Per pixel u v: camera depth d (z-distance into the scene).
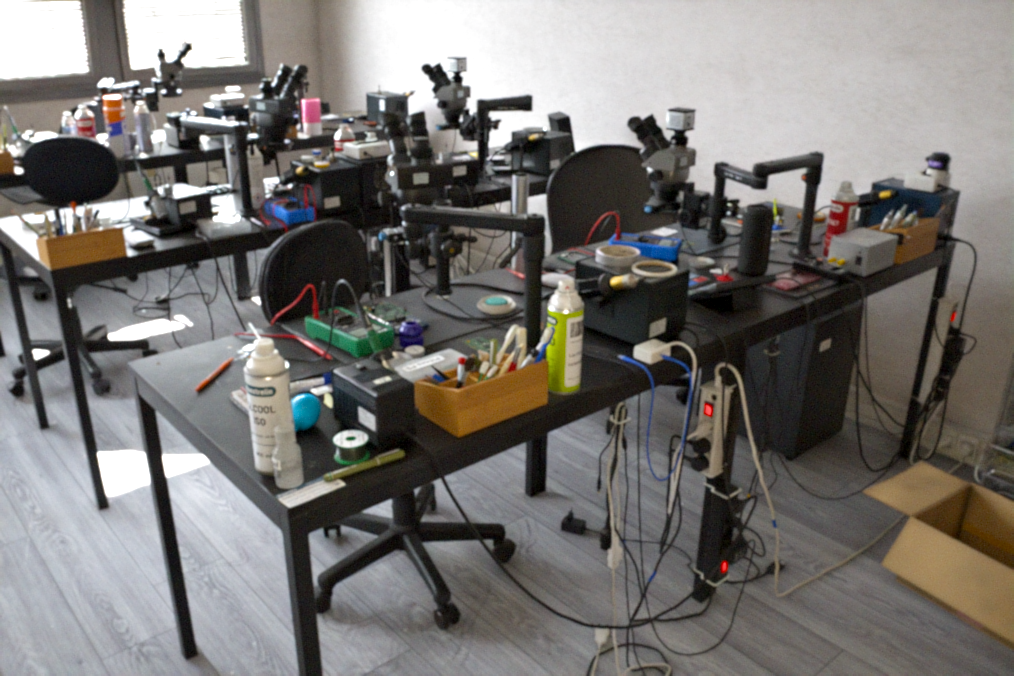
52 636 2.021
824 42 2.877
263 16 5.038
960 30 2.544
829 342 2.718
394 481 1.356
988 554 2.332
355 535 2.422
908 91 2.707
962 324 2.666
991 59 2.499
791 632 2.074
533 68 3.957
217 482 2.665
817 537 2.435
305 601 1.306
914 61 2.669
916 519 2.166
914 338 2.897
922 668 1.961
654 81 3.456
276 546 2.368
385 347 1.750
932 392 2.630
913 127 2.724
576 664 1.971
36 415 2.947
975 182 2.622
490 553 1.525
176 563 1.868
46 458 2.779
